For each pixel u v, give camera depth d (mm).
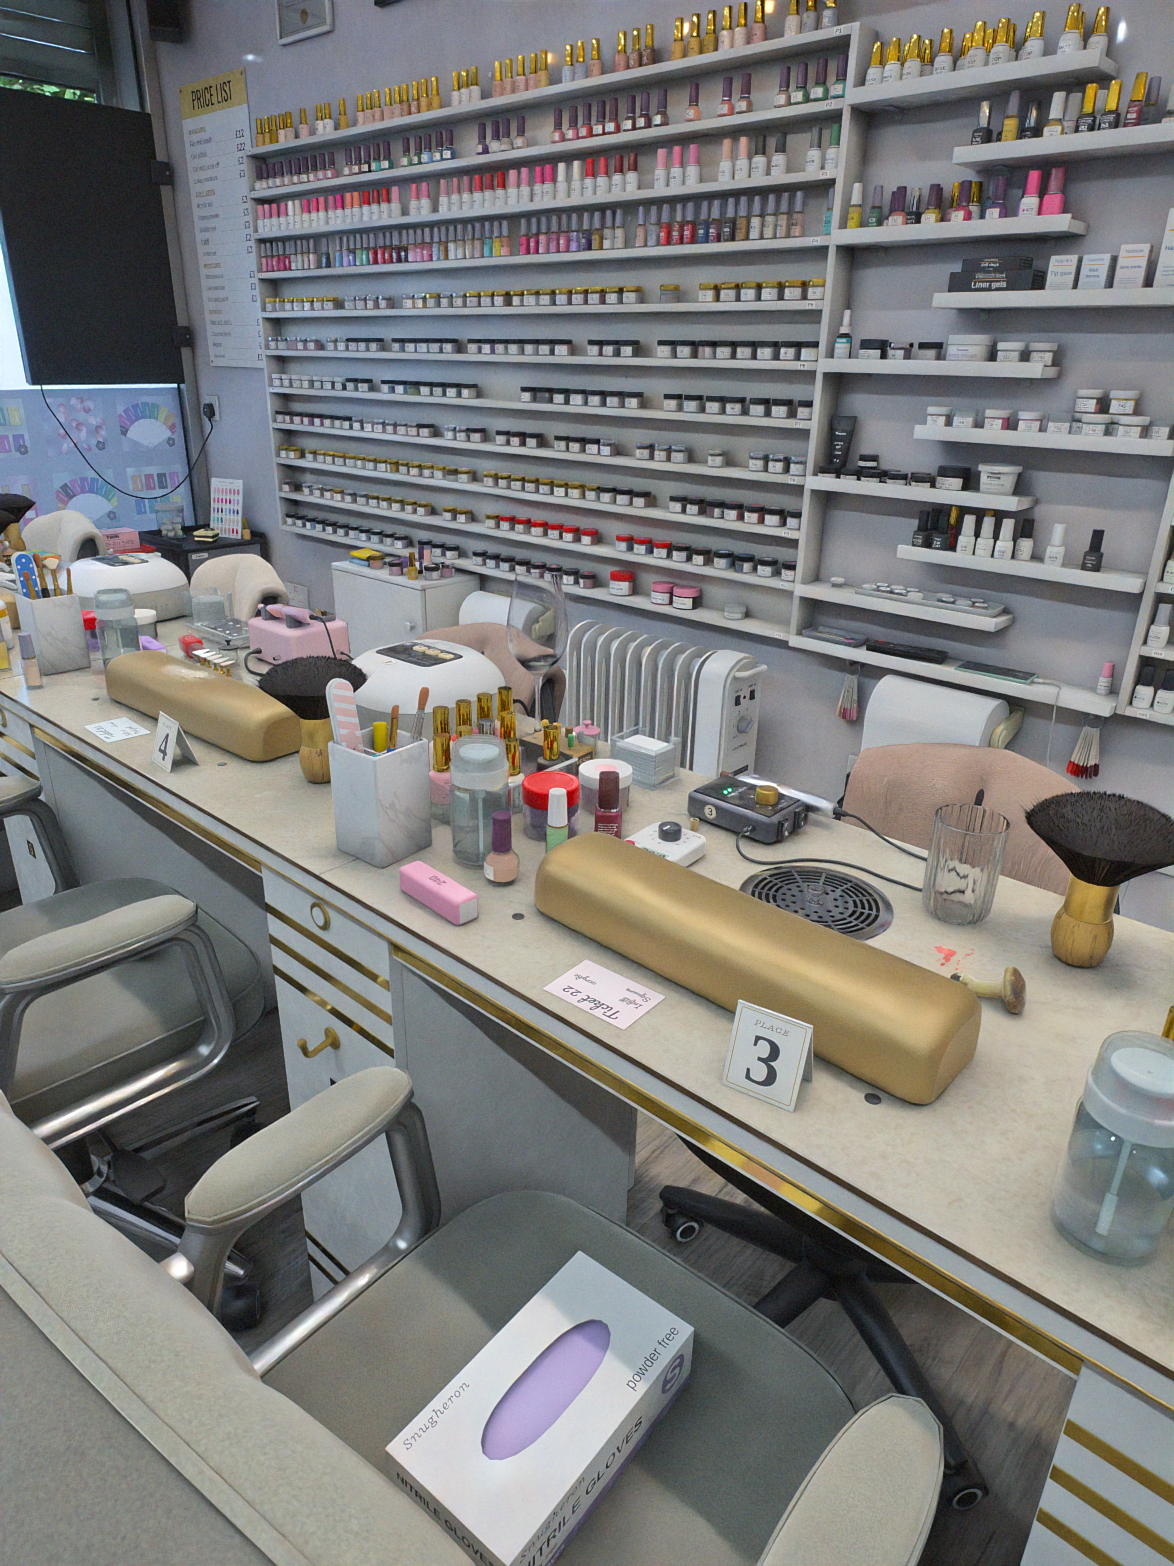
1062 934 878
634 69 2180
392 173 2756
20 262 3311
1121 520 1853
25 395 3493
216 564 2397
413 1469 712
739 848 1064
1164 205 1678
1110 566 1887
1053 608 1977
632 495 2558
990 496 1902
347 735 1025
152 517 3937
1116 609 1901
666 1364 789
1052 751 2057
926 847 1298
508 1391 771
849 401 2140
